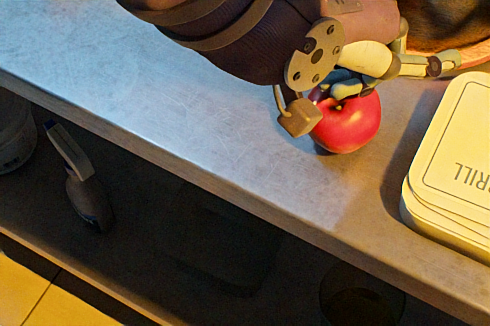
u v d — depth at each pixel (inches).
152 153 35.30
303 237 33.58
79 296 69.61
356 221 32.26
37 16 38.29
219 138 34.50
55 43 37.52
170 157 34.64
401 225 31.99
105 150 65.27
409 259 31.37
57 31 37.80
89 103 35.93
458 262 31.12
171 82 35.95
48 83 36.62
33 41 37.70
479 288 30.61
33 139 65.26
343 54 27.53
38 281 70.59
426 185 31.23
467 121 32.20
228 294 59.10
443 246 31.45
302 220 32.59
